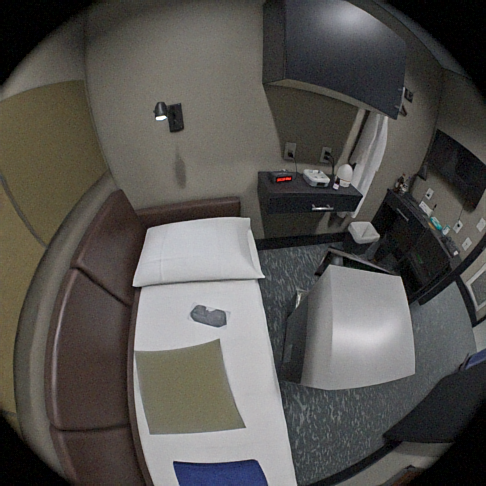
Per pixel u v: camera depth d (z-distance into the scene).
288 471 0.235
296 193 0.848
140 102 0.546
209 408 0.413
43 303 0.300
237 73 0.522
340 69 0.300
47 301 0.323
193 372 0.504
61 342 0.287
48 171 0.301
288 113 0.717
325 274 0.624
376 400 0.641
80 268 0.494
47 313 0.308
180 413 0.385
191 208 1.082
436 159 0.646
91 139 0.520
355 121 0.716
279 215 1.328
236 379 0.575
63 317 0.338
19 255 0.201
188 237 0.904
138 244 0.989
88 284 0.511
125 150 0.735
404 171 0.990
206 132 0.771
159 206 1.081
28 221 0.243
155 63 0.391
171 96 0.569
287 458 0.293
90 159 0.555
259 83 0.574
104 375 0.417
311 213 1.347
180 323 0.735
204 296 0.831
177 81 0.509
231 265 0.839
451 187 0.590
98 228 0.624
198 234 0.917
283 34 0.220
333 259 0.642
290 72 0.346
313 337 0.580
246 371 0.596
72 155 0.418
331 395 0.772
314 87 0.437
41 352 0.212
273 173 0.872
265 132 0.808
